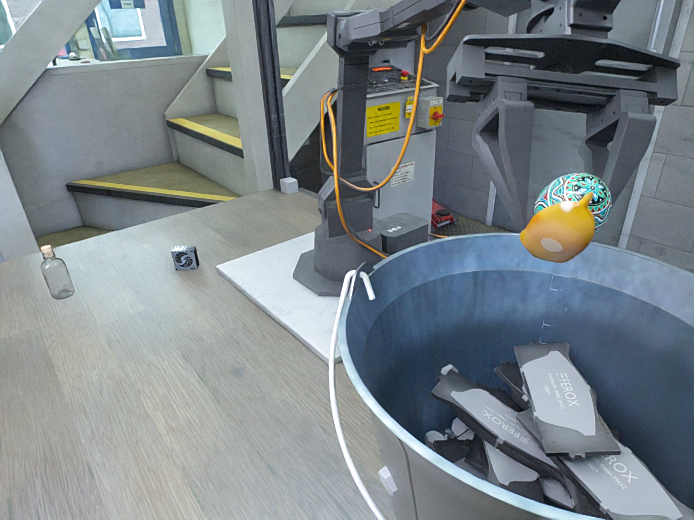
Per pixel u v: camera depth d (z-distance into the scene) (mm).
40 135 2028
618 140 294
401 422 478
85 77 2056
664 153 2192
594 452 340
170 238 1073
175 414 588
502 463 401
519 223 302
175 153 2391
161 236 1085
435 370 505
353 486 489
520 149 286
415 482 296
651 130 290
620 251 438
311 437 548
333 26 597
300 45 2103
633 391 441
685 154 2126
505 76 291
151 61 2203
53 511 474
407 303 457
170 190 2003
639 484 327
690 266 2257
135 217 2101
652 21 2074
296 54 2150
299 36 2087
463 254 479
